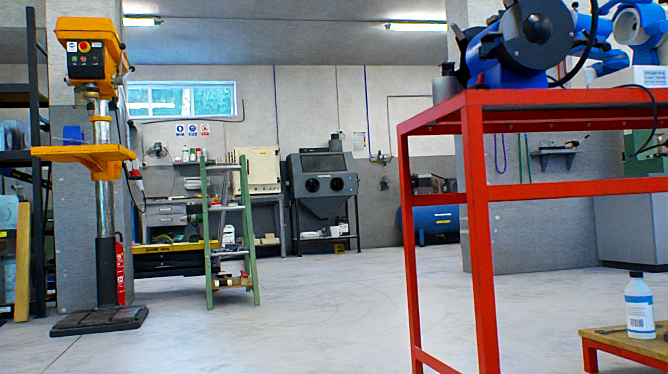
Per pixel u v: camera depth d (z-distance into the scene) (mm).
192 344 2542
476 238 1250
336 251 7830
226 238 7549
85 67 3048
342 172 7831
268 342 2488
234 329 2831
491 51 1329
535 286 3694
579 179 4587
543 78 1381
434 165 8839
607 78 1575
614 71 1655
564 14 1325
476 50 1456
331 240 8409
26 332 3116
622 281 3703
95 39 3069
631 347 1588
